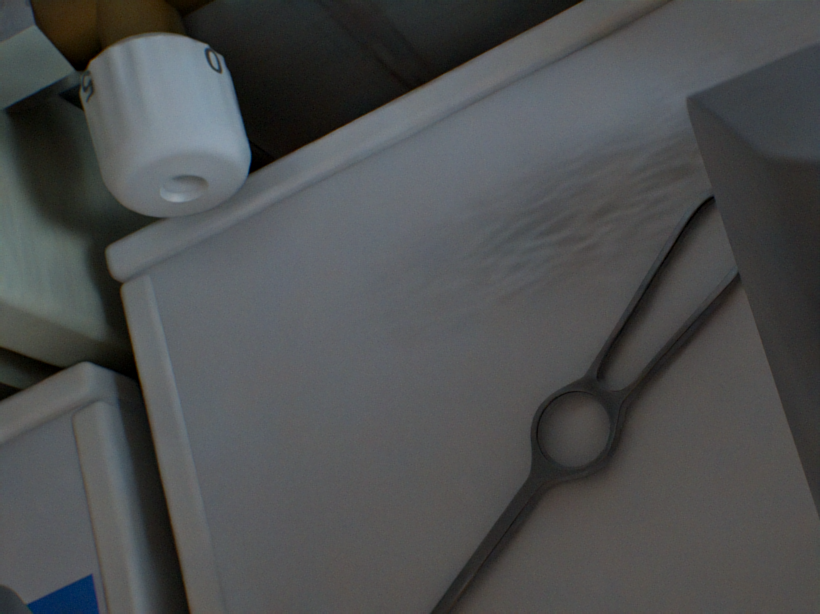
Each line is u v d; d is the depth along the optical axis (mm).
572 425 333
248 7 452
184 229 383
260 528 352
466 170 364
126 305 386
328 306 365
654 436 325
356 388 355
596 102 357
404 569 336
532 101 363
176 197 365
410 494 341
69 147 419
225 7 449
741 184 105
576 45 362
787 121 96
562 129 358
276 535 350
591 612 317
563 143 357
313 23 470
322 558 344
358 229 370
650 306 335
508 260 352
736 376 323
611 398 327
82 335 387
